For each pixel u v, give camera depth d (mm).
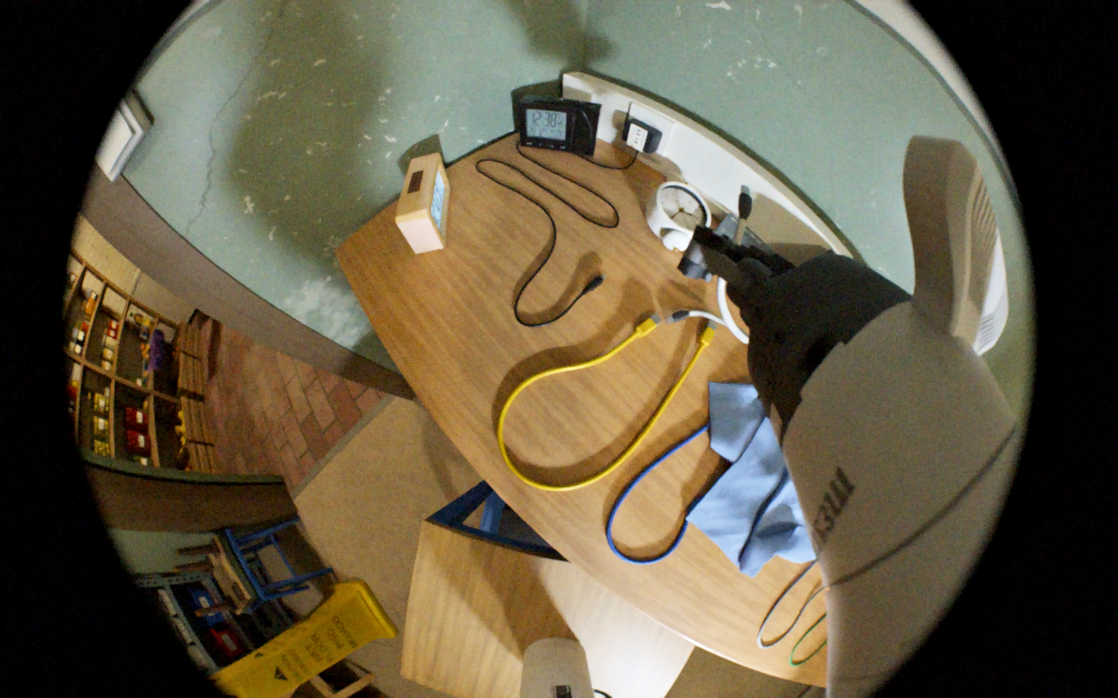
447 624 235
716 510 228
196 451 604
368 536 779
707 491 244
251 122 127
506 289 327
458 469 913
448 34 224
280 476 799
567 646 215
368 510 823
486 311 316
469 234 358
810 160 248
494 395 282
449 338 304
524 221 366
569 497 246
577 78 368
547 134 400
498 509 740
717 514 227
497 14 231
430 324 310
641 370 294
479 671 197
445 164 427
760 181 284
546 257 344
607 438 268
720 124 332
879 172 153
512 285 329
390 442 935
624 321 314
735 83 253
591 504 243
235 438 842
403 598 683
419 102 296
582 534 231
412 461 914
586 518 238
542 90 423
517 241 353
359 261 344
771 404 73
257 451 843
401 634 597
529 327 310
